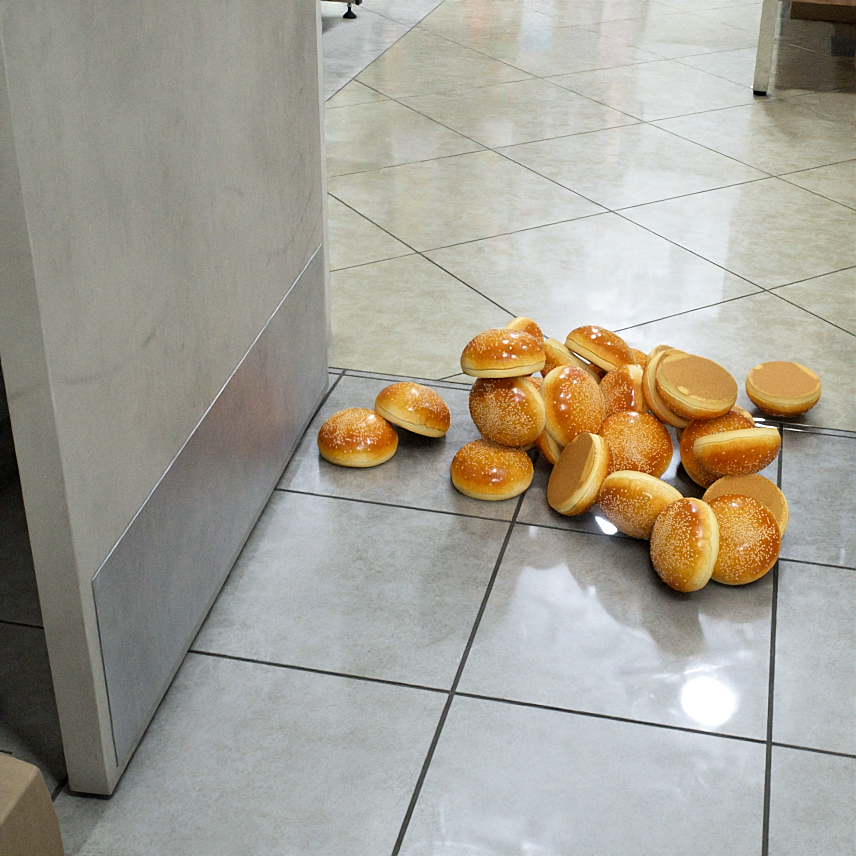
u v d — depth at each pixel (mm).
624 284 2372
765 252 2530
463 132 3126
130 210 1173
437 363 2074
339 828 1235
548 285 2356
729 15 4337
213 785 1276
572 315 2248
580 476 1662
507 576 1590
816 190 2854
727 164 2987
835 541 1680
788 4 4521
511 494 1734
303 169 1730
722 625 1522
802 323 2253
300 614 1512
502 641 1482
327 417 1912
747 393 1955
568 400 1723
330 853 1208
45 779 1275
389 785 1285
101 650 1194
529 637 1490
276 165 1607
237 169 1460
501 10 4281
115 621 1218
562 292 2331
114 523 1199
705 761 1329
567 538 1665
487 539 1656
